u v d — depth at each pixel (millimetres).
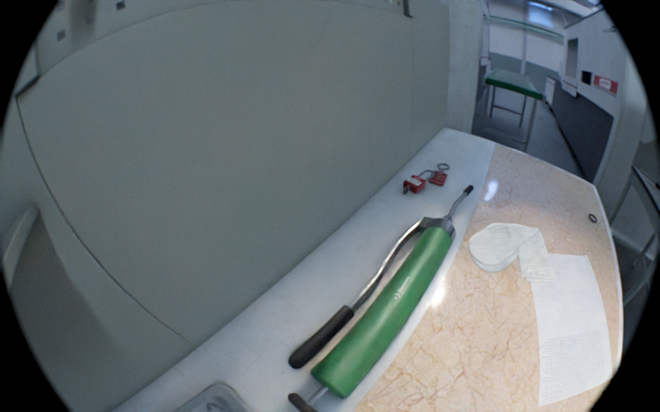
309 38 241
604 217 324
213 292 267
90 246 129
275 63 224
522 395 146
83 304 122
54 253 94
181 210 204
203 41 156
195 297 246
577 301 211
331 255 401
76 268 117
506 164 579
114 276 155
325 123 322
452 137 746
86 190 119
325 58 273
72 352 99
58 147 86
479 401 167
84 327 121
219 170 225
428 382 210
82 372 104
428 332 267
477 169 571
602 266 230
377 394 210
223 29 164
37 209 74
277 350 270
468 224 416
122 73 113
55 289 93
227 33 169
